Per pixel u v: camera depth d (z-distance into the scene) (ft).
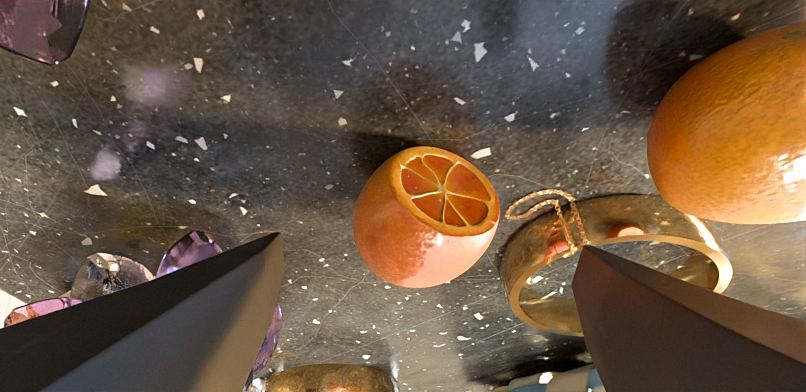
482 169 0.442
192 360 0.258
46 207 0.499
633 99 0.379
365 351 0.759
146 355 0.218
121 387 0.205
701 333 0.223
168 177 0.459
